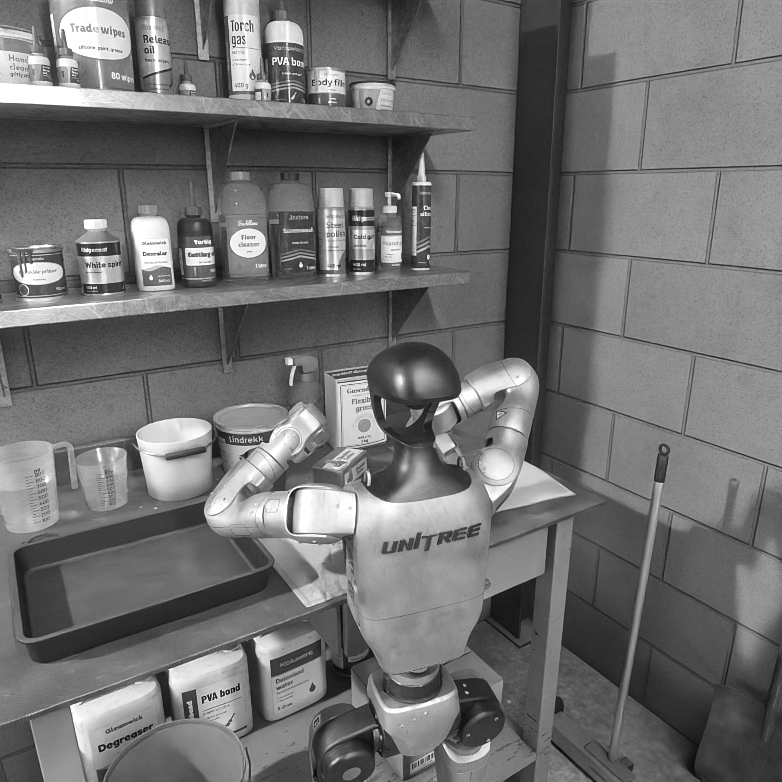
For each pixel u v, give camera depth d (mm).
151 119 1236
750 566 1575
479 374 1051
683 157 1550
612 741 1643
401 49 1543
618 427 1856
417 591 882
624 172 1698
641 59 1599
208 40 1349
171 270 1276
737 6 1381
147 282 1255
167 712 1645
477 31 1701
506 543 1275
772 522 1509
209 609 979
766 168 1390
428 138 1507
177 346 1480
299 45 1344
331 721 1005
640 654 1922
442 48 1657
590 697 1982
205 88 1371
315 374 1698
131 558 1111
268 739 1564
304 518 849
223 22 1356
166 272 1267
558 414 2053
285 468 1017
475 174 1816
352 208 1481
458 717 1034
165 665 862
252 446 1402
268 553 1041
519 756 1515
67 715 855
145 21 1195
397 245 1561
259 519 891
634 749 1791
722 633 1671
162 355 1466
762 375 1474
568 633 2178
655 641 1865
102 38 1105
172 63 1323
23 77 1070
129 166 1329
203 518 1222
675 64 1526
